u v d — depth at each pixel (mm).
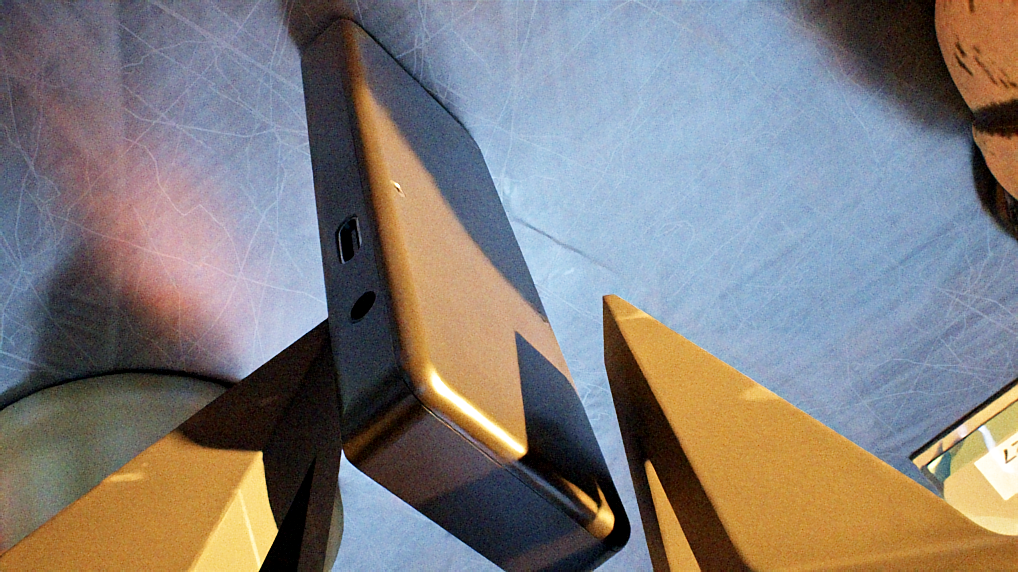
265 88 191
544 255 220
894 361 254
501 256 157
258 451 106
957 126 223
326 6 186
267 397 117
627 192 216
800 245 231
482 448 108
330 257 130
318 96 167
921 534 85
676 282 230
